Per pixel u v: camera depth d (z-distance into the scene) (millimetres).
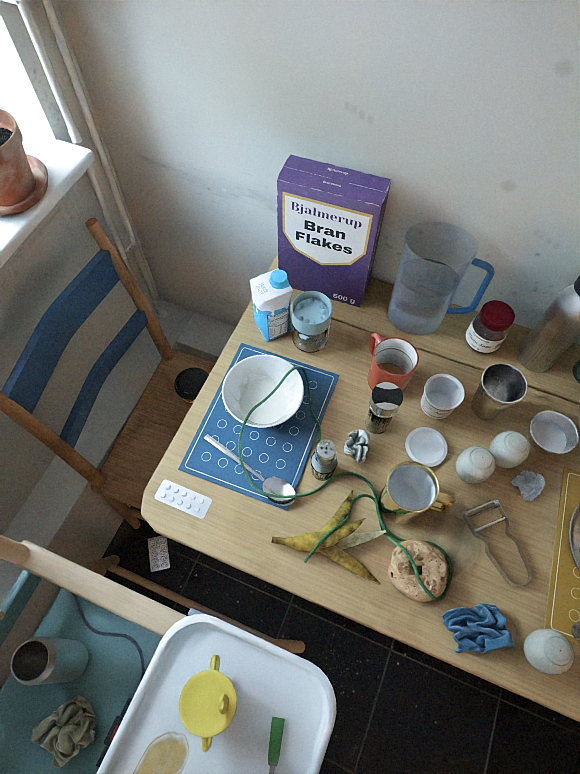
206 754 705
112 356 1130
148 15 816
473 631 784
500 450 865
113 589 810
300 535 835
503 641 753
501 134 753
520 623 798
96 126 1051
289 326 1022
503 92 705
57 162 937
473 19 648
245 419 877
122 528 1601
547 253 891
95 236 988
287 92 832
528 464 916
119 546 1574
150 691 738
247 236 1165
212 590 1518
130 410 1389
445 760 1332
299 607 1500
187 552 1567
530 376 998
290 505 880
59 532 1264
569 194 788
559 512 873
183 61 859
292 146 915
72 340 1227
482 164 803
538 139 738
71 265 1129
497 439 876
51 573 820
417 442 928
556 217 828
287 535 857
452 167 827
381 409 842
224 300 1428
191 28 806
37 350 924
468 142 783
